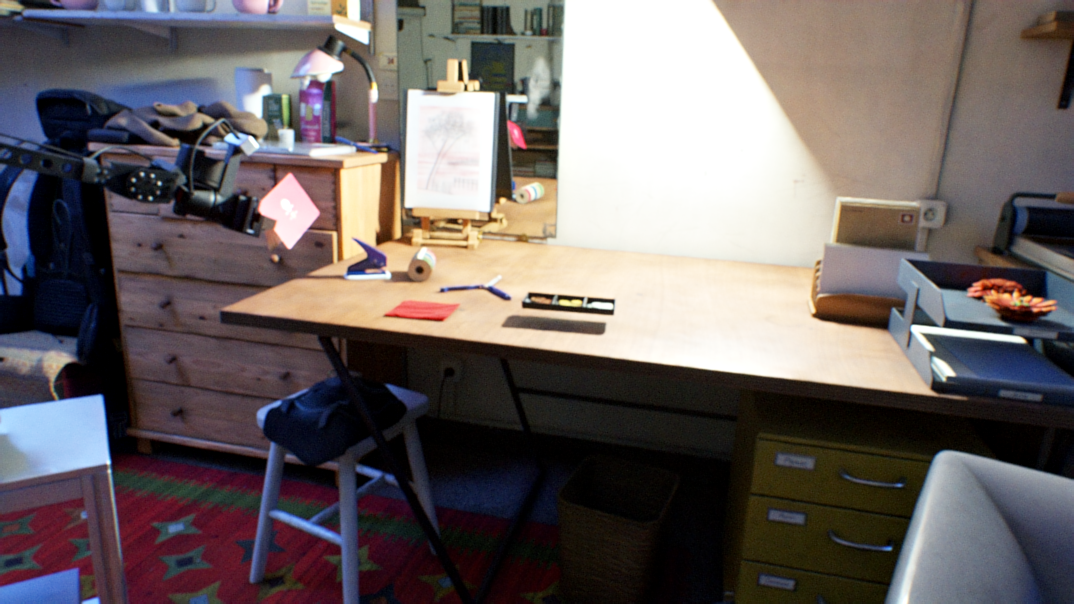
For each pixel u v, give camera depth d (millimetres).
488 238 2329
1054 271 1597
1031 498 926
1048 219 1798
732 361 1286
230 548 1903
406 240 2237
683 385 2297
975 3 1857
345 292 1622
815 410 1413
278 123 2293
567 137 2189
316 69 2118
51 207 2306
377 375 2319
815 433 1312
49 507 2050
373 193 2157
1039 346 1395
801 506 1321
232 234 2065
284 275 2058
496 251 2133
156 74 2465
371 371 2271
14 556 1832
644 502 1872
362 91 2306
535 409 2441
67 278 2308
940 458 993
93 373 2268
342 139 2135
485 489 2252
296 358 2134
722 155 2096
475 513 2110
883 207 1573
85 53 2510
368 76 2178
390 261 1945
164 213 2090
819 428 1333
